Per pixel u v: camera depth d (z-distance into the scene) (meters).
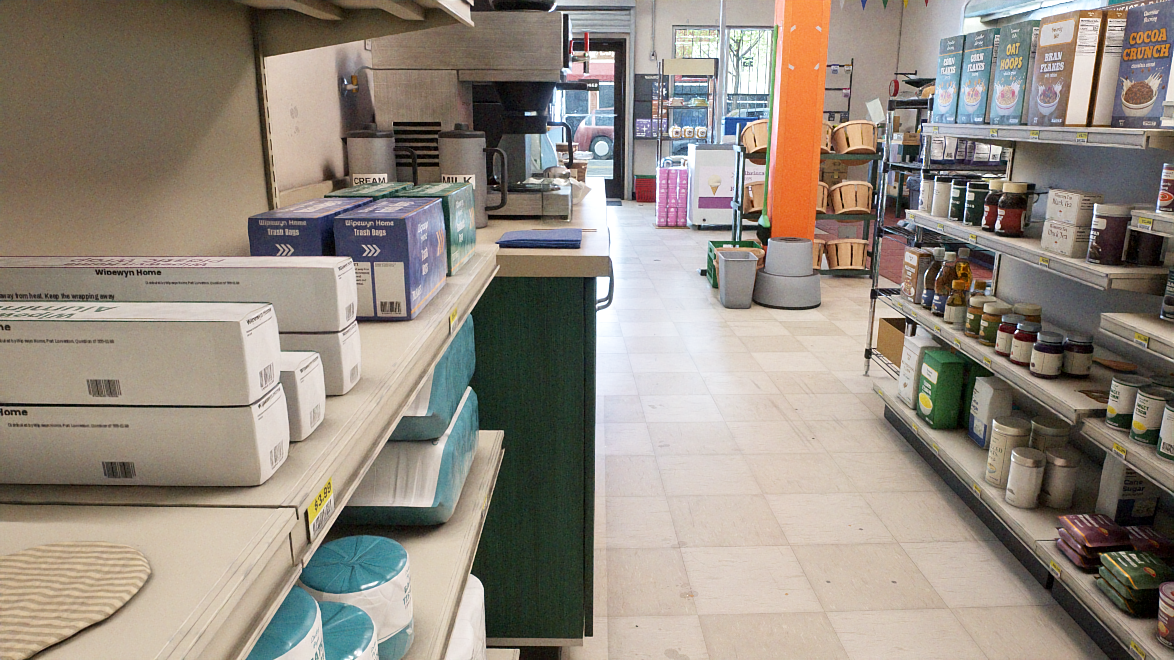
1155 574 1.599
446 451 1.041
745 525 2.281
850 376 3.592
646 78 10.587
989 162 3.133
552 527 1.531
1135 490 1.929
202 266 0.583
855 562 2.090
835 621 1.844
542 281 1.406
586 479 1.521
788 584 1.992
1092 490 2.163
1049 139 2.024
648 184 10.628
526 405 1.467
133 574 0.359
